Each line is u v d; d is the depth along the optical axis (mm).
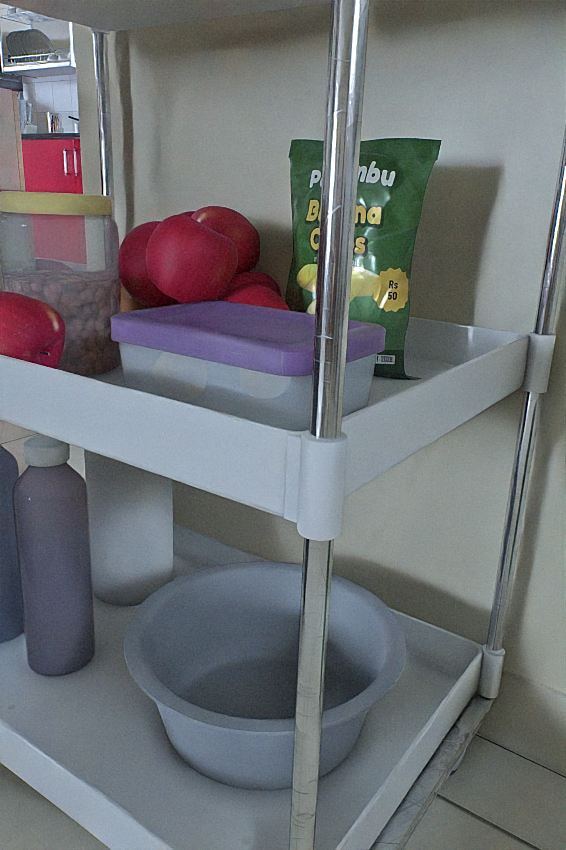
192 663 737
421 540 788
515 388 622
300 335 493
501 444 706
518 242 650
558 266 599
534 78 611
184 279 585
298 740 392
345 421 372
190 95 826
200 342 466
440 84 657
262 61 760
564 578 702
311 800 404
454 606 784
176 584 729
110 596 861
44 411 464
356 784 616
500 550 695
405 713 702
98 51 839
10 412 487
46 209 555
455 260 689
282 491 360
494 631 716
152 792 601
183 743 605
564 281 635
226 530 966
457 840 672
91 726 671
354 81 285
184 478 401
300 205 644
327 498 340
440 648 768
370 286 606
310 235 632
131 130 892
